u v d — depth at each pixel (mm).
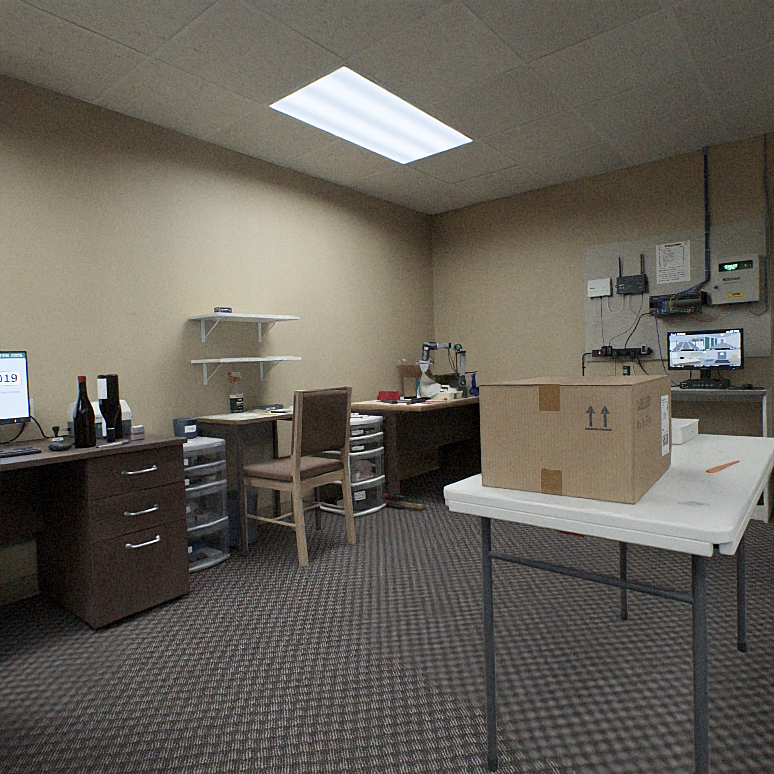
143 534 2278
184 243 3156
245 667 1869
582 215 4213
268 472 2898
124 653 1990
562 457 1186
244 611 2297
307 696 1694
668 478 1323
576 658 1854
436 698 1662
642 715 1551
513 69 2577
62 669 1897
